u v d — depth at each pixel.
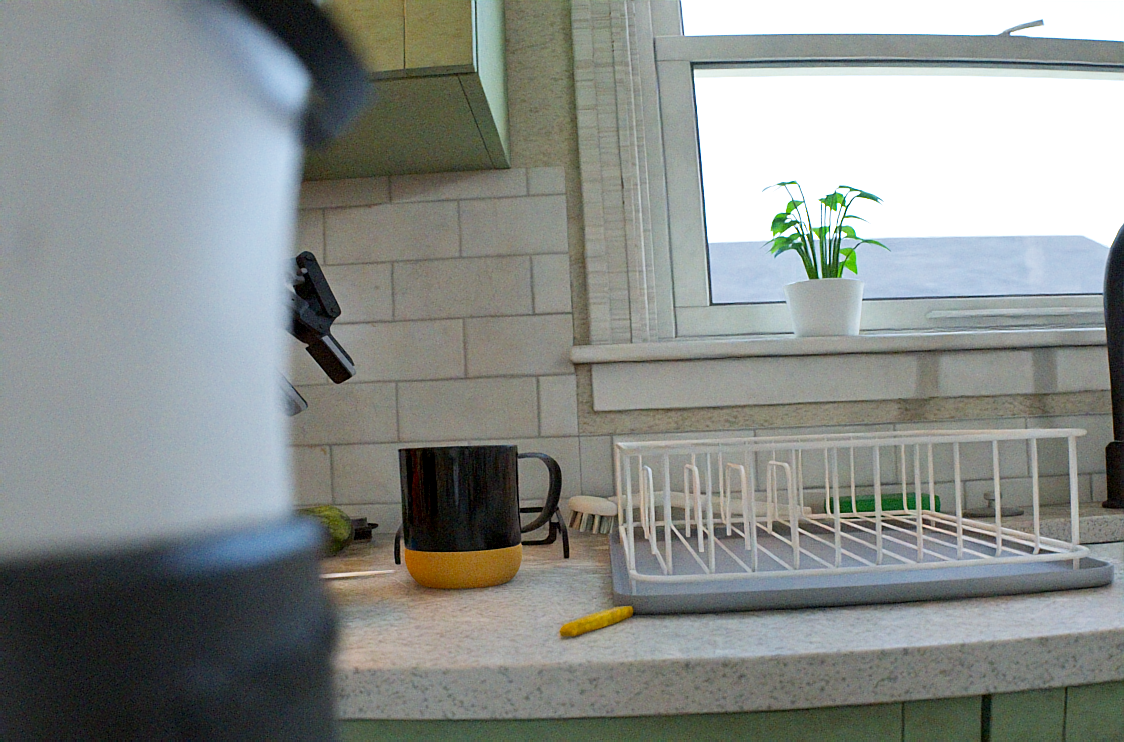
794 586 0.601
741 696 0.428
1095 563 0.559
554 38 1.104
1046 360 1.048
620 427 1.080
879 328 1.145
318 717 0.102
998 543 0.539
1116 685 0.444
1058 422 1.046
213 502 0.093
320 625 0.107
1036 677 0.422
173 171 0.089
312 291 0.673
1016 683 0.422
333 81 0.107
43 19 0.075
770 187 1.056
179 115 0.089
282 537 0.101
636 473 1.066
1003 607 0.495
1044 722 0.445
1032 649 0.423
